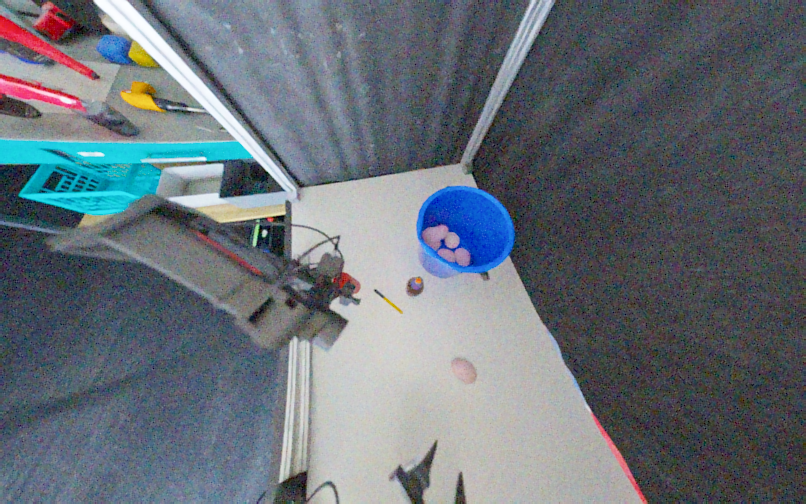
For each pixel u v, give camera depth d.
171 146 0.863
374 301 0.666
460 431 0.543
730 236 0.309
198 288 0.245
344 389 0.569
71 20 1.033
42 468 1.149
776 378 0.318
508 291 0.694
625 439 0.516
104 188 1.487
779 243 0.287
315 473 0.509
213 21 0.411
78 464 1.147
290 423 0.526
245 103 0.528
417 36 0.477
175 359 1.293
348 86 0.537
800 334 0.294
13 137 0.815
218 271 0.254
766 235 0.291
